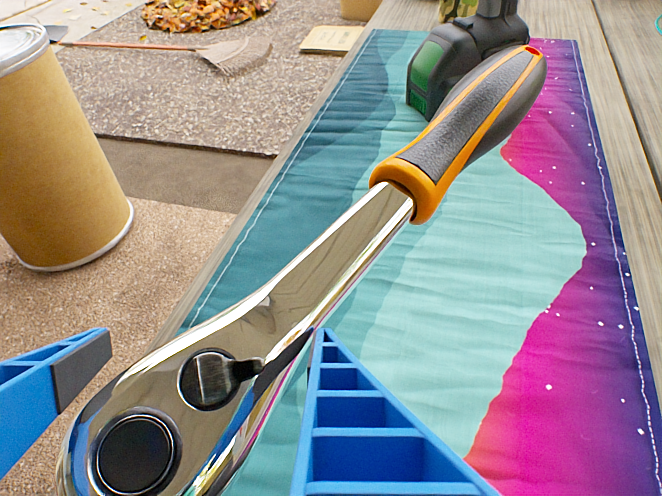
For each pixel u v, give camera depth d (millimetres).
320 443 78
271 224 331
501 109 182
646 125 400
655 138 385
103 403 117
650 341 244
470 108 180
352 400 93
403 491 63
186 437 115
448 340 252
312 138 414
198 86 2551
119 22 3504
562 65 495
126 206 1665
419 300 273
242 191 1866
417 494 62
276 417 225
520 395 226
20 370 111
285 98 2390
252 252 311
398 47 556
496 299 270
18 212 1365
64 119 1335
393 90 472
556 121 411
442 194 167
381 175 166
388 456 78
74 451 111
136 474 110
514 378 233
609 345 243
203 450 114
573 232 307
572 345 245
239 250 313
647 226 308
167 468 111
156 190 1907
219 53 2745
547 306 264
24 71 1197
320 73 2589
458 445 210
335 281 144
